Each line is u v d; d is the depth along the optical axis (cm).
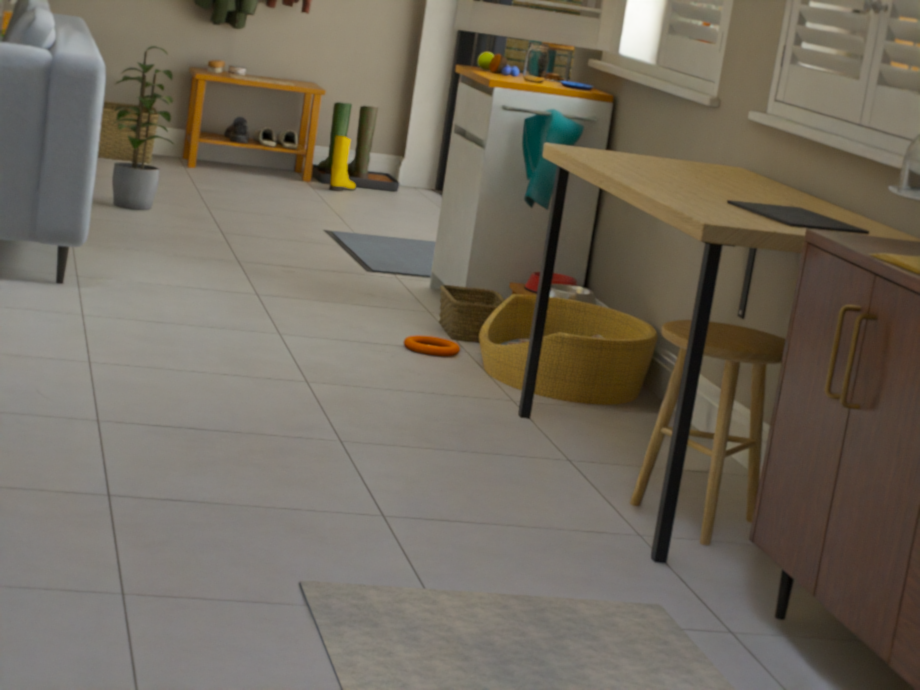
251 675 329.2
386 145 1004.7
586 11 711.5
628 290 635.3
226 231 778.1
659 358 596.7
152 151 941.4
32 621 338.7
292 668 335.0
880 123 467.8
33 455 436.3
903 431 341.4
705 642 379.5
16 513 394.8
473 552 414.0
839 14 495.6
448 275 692.5
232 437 475.8
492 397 559.6
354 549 404.1
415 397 545.5
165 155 979.6
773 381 513.6
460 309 629.2
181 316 605.9
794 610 407.5
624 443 528.7
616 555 427.0
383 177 996.2
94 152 614.8
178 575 372.7
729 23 569.9
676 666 362.3
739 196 468.2
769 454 397.1
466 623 368.4
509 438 515.4
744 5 559.7
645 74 640.0
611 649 366.1
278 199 887.6
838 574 361.0
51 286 621.6
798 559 378.6
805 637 391.8
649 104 632.7
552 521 445.4
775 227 417.5
